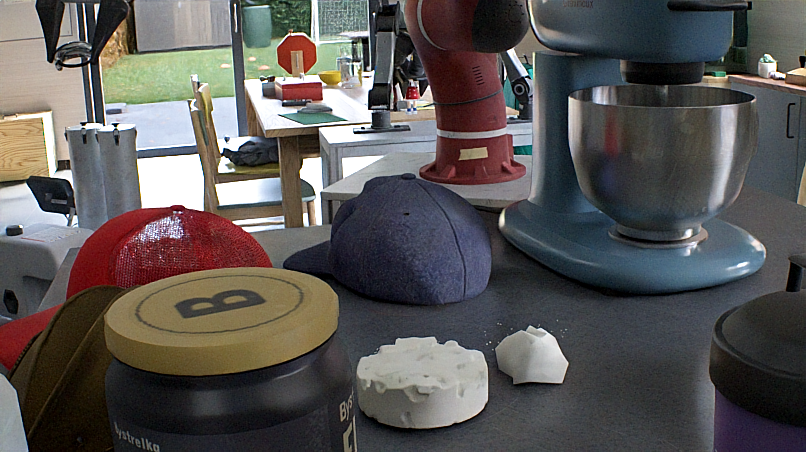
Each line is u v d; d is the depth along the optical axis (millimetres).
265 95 4127
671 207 872
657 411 645
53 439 462
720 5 811
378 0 6926
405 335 812
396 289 884
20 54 6367
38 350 500
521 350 686
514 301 887
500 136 1690
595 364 732
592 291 905
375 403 635
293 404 387
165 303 423
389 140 2832
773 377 320
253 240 819
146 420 380
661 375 705
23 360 534
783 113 3581
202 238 765
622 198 888
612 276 880
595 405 661
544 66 1066
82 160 3616
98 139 3552
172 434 376
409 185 923
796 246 1021
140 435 384
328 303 417
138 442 385
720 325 366
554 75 1047
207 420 373
